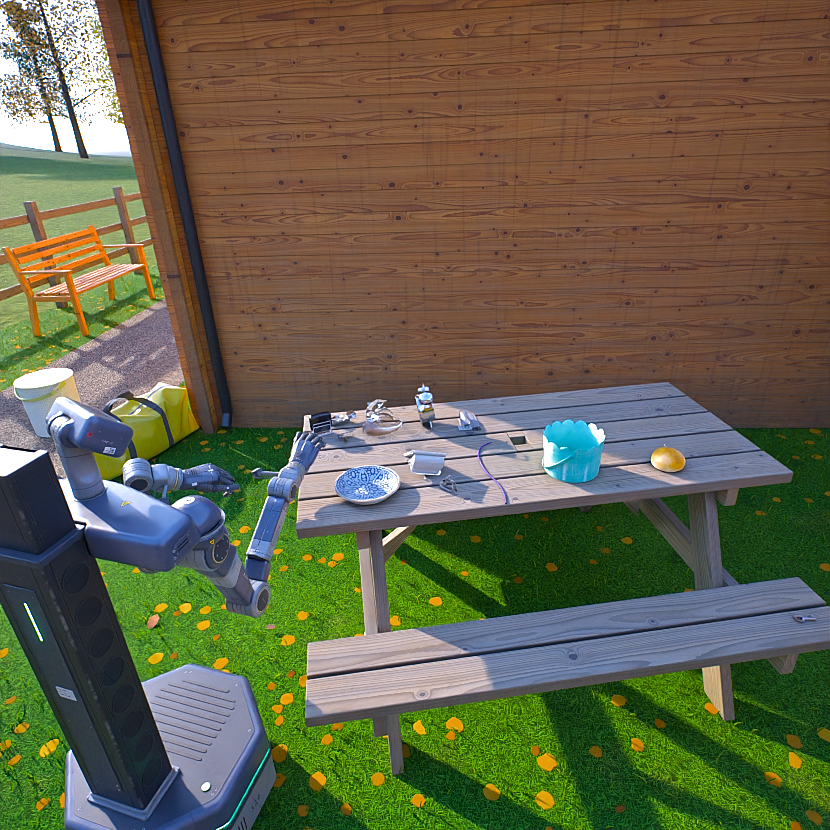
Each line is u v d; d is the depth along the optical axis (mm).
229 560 1320
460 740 1787
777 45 2644
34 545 1040
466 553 2575
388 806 1620
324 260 3239
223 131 2975
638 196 2974
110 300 6985
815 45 2634
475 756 1740
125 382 4565
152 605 2337
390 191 3049
